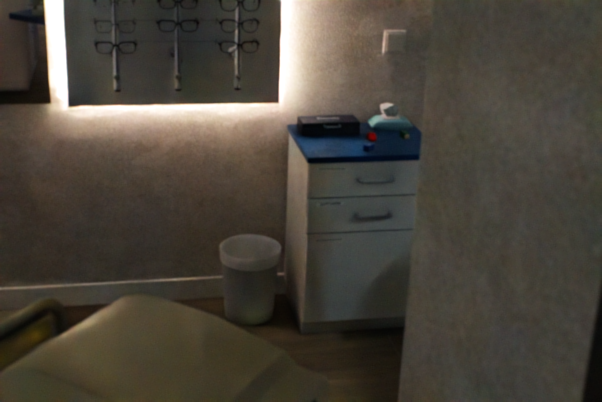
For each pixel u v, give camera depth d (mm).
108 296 3878
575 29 935
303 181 3517
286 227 3901
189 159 3746
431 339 1401
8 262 3754
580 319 947
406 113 3860
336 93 3768
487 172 1168
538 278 1038
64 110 3576
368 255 3586
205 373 1259
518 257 1087
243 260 3639
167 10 3426
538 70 1019
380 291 3655
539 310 1038
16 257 3753
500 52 1116
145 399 1189
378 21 3693
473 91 1204
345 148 3500
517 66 1071
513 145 1090
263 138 3776
